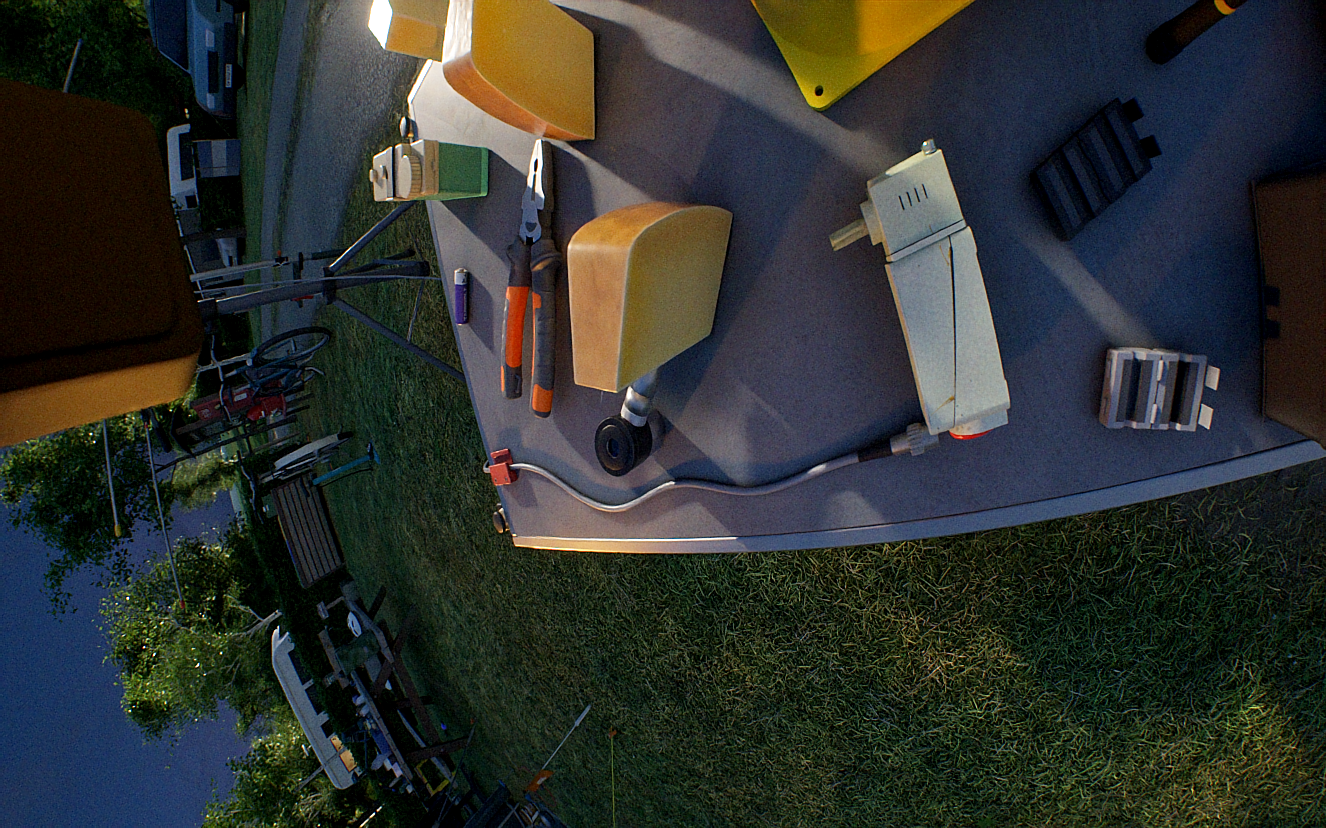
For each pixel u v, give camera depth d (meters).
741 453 0.256
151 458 0.611
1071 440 0.139
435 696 3.731
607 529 0.348
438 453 1.864
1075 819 0.541
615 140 0.251
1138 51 0.080
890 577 0.762
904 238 0.141
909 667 0.774
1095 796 0.507
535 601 1.625
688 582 1.106
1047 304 0.136
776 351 0.226
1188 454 0.099
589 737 1.744
